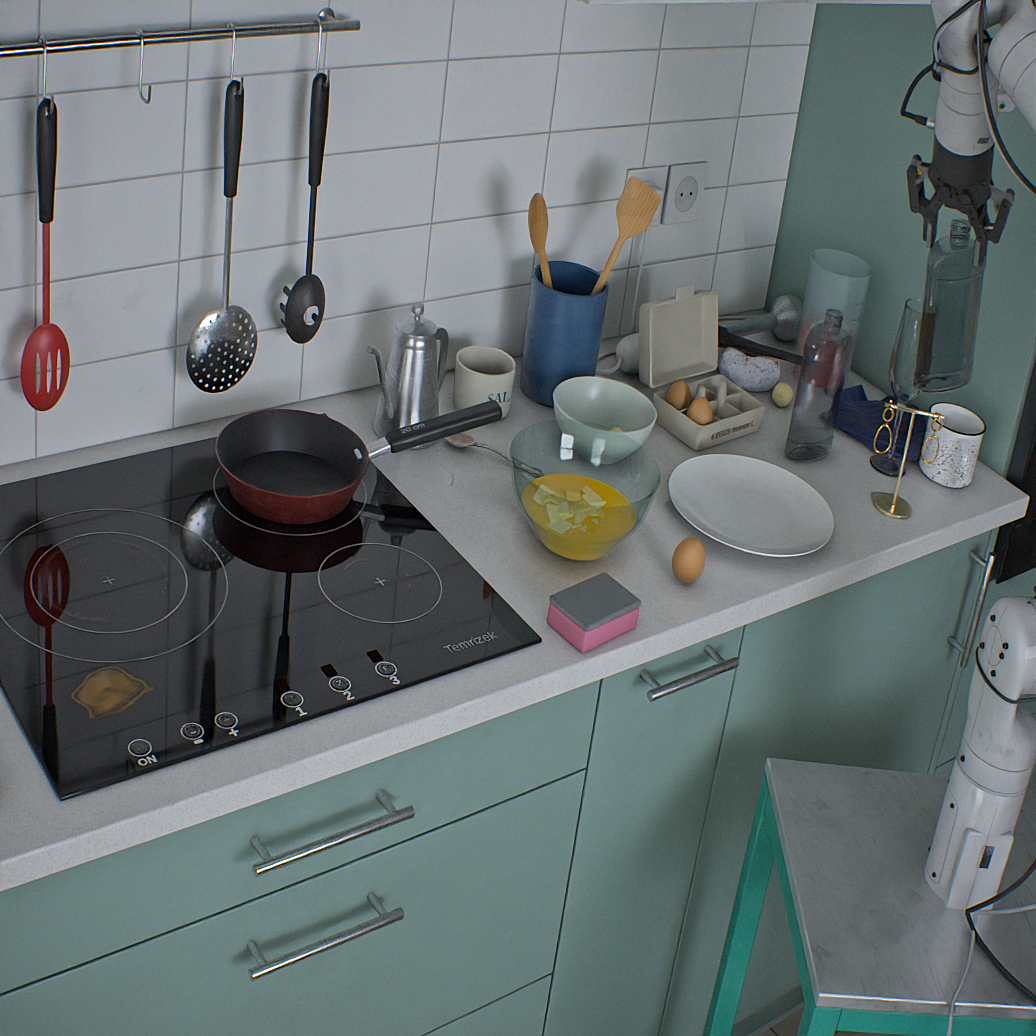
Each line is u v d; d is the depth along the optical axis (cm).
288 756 155.7
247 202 198.5
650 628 184.4
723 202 253.3
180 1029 165.5
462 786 178.6
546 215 215.2
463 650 174.1
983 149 174.4
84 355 192.2
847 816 190.1
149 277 193.8
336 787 165.9
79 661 161.3
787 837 185.3
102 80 179.3
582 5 219.5
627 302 248.5
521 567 190.9
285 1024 175.9
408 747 164.4
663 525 204.3
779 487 215.1
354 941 177.6
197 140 190.5
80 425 195.7
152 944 158.0
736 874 224.6
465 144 216.5
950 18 161.0
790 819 188.2
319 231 207.2
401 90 206.4
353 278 213.7
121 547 179.7
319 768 157.4
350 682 166.2
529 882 193.9
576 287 229.9
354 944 177.8
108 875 150.7
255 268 203.2
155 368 199.5
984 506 223.2
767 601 194.9
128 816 144.7
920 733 243.5
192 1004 165.1
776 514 210.1
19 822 141.4
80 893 149.4
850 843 186.0
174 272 195.8
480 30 210.4
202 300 200.0
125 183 186.6
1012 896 181.9
